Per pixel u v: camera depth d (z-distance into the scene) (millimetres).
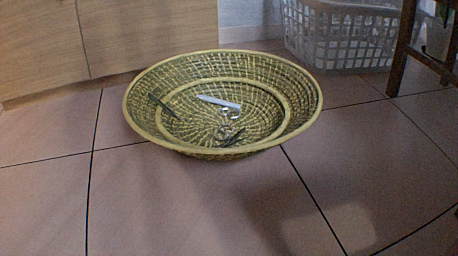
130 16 746
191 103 778
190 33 825
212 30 837
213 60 811
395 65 772
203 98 772
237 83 805
